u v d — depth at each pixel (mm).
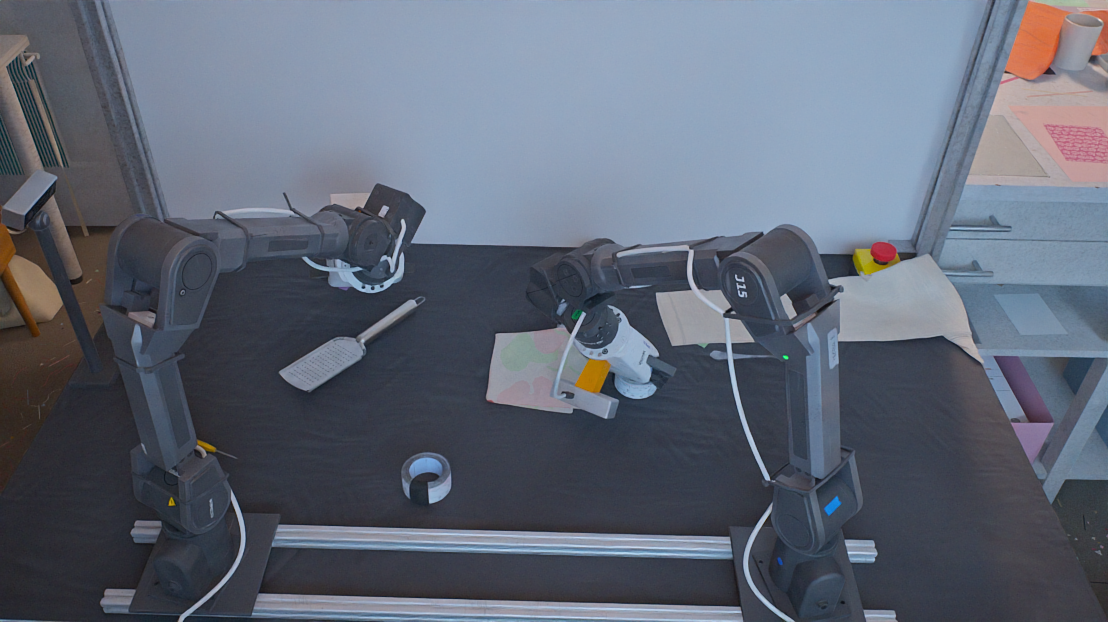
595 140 1494
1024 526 1179
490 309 1494
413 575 1110
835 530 988
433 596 1088
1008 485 1230
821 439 935
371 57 1412
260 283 1535
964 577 1119
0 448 2294
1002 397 2192
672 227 1597
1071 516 2187
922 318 1481
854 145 1490
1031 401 2150
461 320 1472
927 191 1537
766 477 977
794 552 1018
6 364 2526
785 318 877
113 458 1241
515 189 1555
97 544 1135
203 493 975
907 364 1410
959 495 1216
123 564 1114
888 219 1578
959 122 1420
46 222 1186
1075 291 2042
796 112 1455
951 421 1319
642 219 1588
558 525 1169
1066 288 2050
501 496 1203
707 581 1110
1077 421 2015
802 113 1456
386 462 1244
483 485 1217
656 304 1510
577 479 1227
